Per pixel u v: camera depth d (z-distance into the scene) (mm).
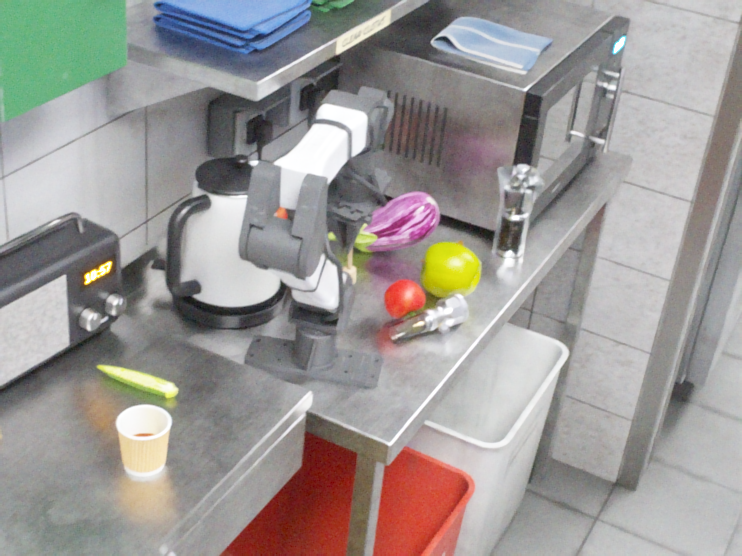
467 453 2372
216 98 1928
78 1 1346
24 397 1508
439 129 2092
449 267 1893
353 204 1733
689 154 2516
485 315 1920
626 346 2794
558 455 3030
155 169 1845
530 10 2322
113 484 1390
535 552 2751
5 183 1540
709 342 3061
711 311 3021
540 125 2011
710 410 3282
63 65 1359
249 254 1453
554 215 2233
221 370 1596
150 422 1426
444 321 1856
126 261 1840
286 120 2080
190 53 1525
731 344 3574
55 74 1351
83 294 1550
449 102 2059
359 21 1685
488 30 2171
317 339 1702
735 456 3122
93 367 1574
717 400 3325
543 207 2210
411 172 2158
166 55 1514
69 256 1515
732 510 2941
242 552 2354
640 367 2801
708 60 2410
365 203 1733
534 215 2170
